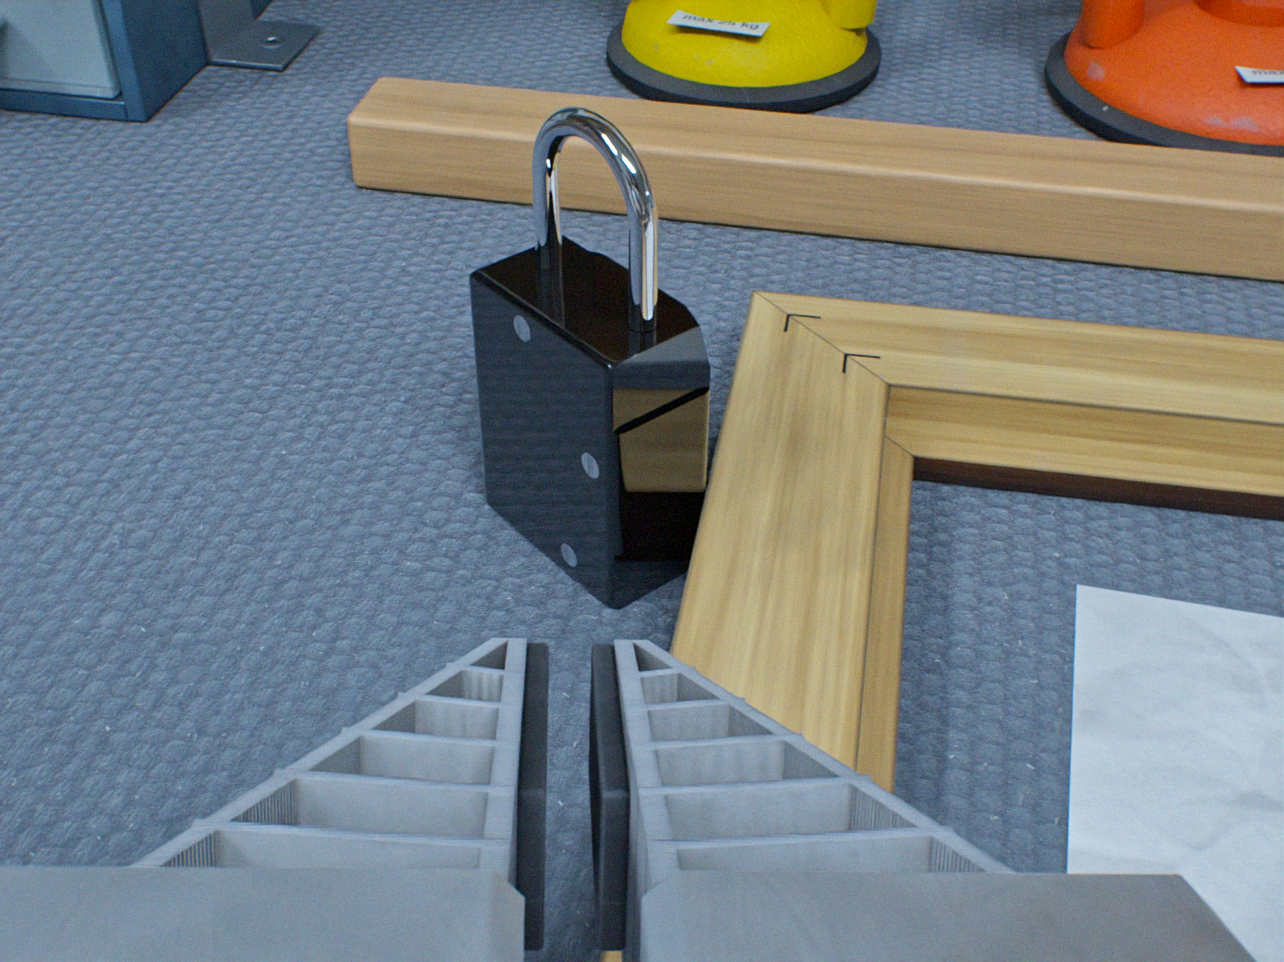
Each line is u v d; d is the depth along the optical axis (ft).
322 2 1.763
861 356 1.071
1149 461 1.047
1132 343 1.086
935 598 0.973
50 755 0.868
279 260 1.303
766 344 1.084
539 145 0.865
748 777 0.350
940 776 0.858
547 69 1.616
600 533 0.928
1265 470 1.035
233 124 1.510
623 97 1.562
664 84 1.531
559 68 1.619
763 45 1.505
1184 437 1.030
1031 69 1.620
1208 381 1.049
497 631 0.948
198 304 1.247
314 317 1.232
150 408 1.133
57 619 0.955
